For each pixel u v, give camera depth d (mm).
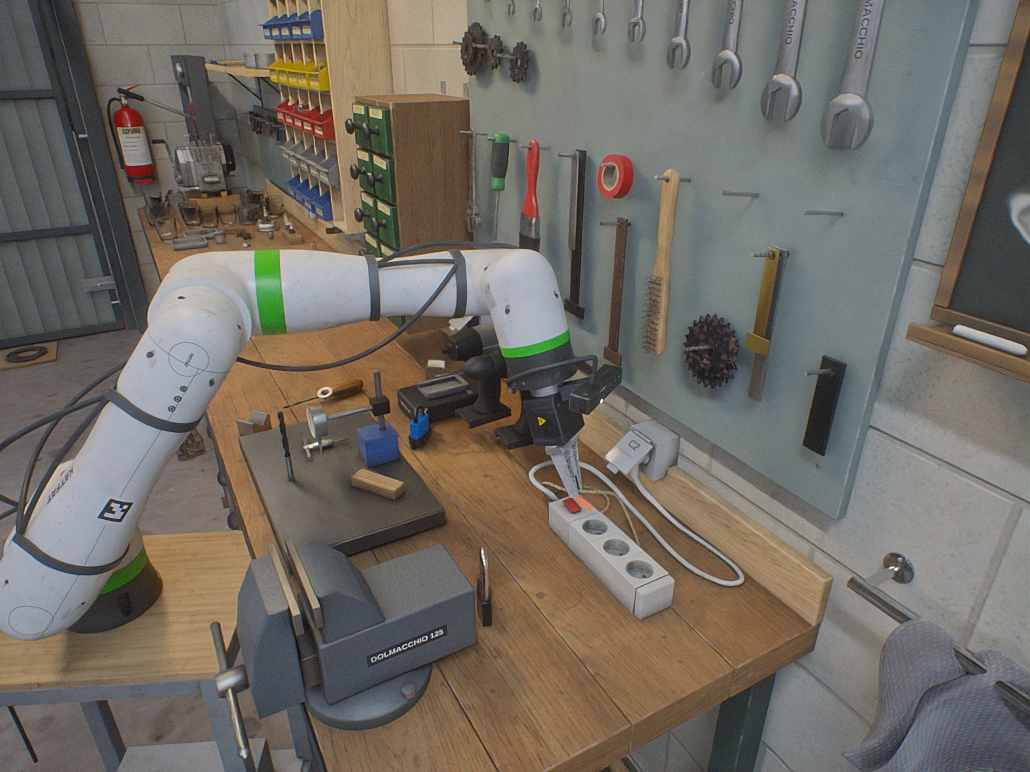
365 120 1502
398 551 1072
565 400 1018
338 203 2038
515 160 1329
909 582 810
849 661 915
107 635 1091
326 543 1028
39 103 3722
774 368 879
